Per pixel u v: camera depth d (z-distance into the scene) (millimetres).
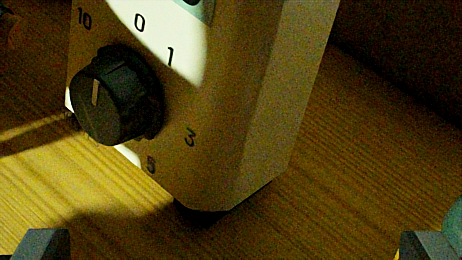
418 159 410
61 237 153
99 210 352
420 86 443
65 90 400
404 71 446
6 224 339
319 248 359
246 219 363
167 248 345
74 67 352
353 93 437
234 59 291
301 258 354
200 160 323
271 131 330
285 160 359
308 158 397
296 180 385
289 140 349
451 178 405
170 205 361
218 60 291
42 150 370
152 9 303
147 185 367
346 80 443
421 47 433
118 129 315
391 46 445
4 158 363
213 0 279
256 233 359
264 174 350
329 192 384
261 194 375
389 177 397
